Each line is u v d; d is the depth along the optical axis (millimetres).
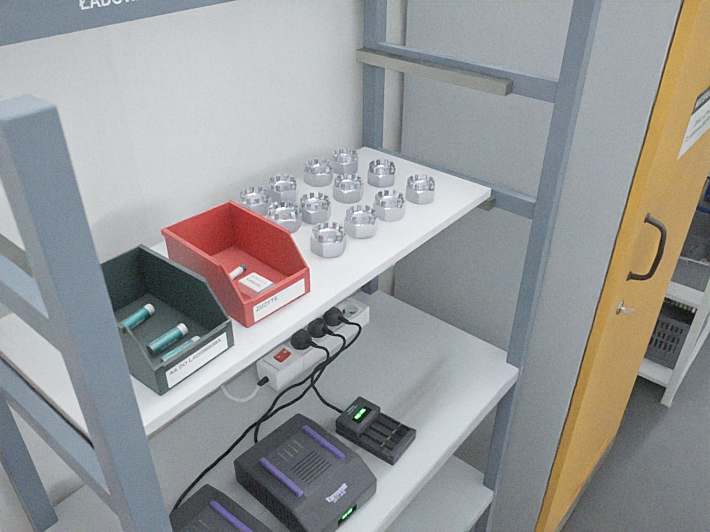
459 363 1208
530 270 1079
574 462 1530
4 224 747
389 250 885
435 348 1244
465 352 1234
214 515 861
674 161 1129
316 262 858
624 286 1195
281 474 909
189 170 933
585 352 1243
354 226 900
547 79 915
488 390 1147
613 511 1954
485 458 1579
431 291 1447
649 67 936
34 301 458
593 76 996
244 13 907
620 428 2237
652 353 2391
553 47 1018
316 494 893
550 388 1337
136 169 861
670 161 1101
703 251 2349
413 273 1460
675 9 882
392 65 1056
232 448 1028
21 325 741
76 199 350
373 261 861
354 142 1224
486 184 1072
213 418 1087
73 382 423
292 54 1010
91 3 699
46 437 625
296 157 1108
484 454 1574
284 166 1092
